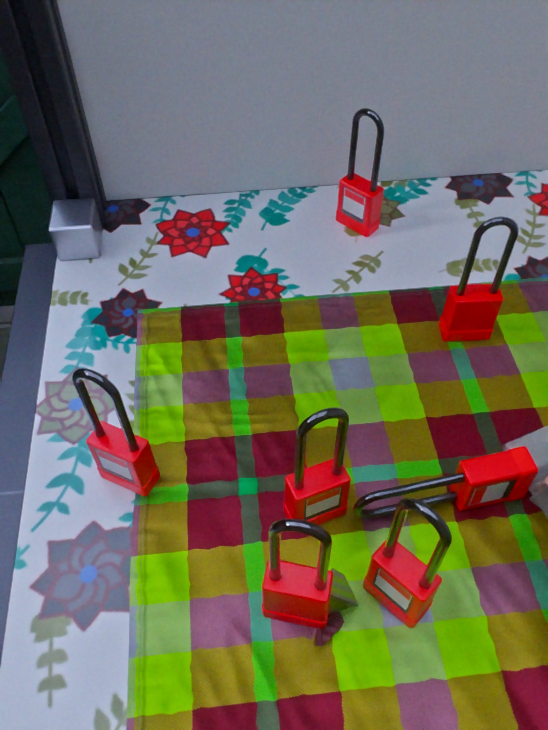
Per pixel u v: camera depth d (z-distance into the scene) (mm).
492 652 381
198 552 418
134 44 525
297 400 490
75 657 380
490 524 429
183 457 461
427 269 577
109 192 629
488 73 577
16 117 1312
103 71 539
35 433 474
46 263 587
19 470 459
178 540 423
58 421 480
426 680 372
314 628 389
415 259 585
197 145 600
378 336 529
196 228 611
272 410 485
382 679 372
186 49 532
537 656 379
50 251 597
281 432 473
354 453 462
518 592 402
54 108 517
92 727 358
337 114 592
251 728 357
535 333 530
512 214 623
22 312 551
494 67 574
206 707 363
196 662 378
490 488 416
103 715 362
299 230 609
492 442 468
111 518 433
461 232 607
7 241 1570
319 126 599
